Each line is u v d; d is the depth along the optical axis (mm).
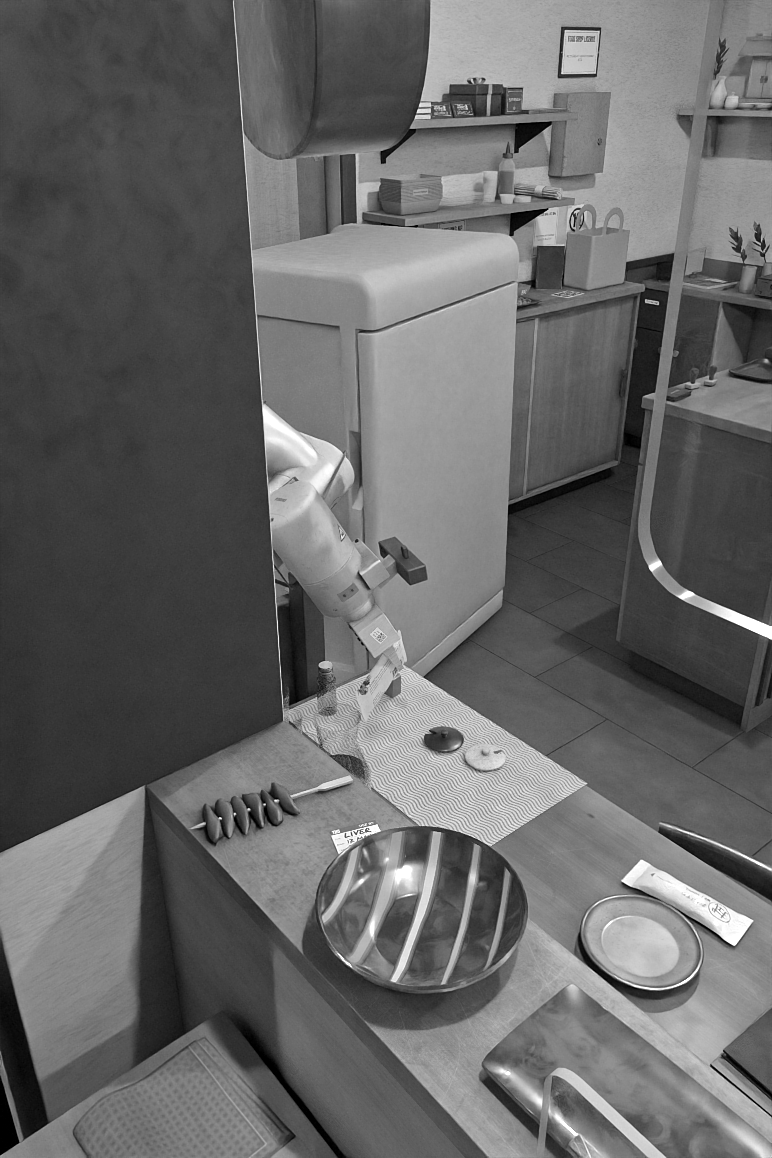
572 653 3274
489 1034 781
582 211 4125
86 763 988
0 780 930
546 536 4100
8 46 713
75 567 899
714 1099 717
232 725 1100
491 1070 737
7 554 851
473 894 887
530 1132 711
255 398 959
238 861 951
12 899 996
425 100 3498
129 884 1092
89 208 790
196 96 814
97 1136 901
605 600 3602
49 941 1047
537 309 3836
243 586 1037
